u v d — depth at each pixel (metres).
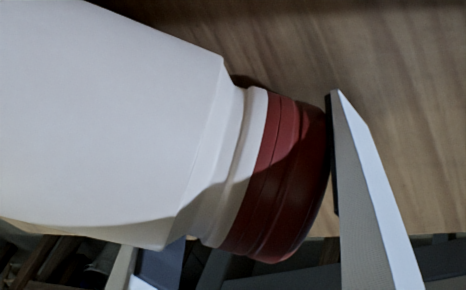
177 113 0.096
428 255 0.274
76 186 0.096
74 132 0.093
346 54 0.112
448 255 0.263
